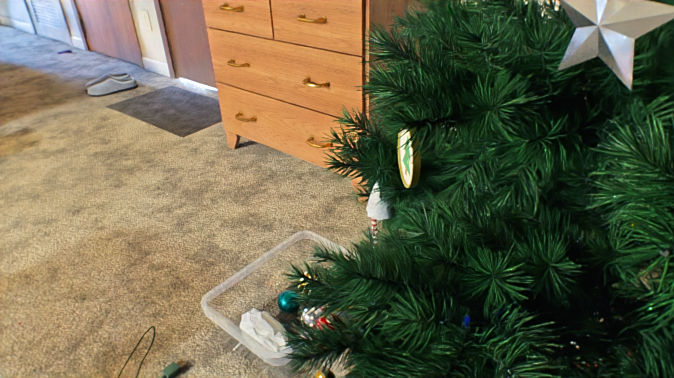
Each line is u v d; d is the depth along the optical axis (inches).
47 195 68.02
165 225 60.54
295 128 65.43
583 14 11.59
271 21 59.80
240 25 63.91
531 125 15.93
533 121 15.38
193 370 41.18
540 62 17.01
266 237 57.64
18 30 170.33
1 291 50.71
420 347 24.57
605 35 11.25
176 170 73.52
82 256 55.53
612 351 15.17
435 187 25.68
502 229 20.37
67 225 61.23
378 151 26.17
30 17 160.28
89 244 57.52
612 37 11.19
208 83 106.74
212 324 45.74
